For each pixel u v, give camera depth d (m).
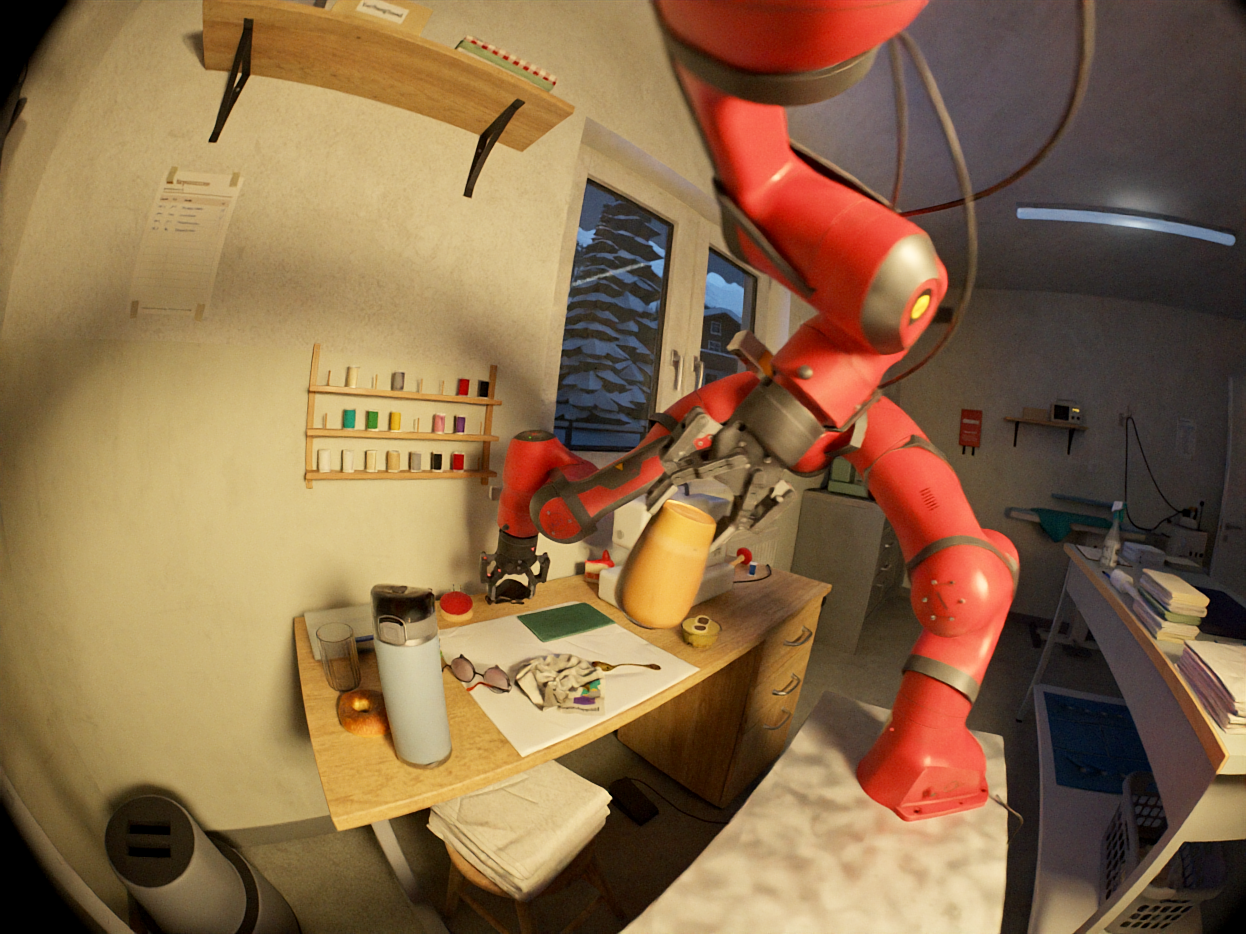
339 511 0.743
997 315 2.569
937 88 0.976
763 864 0.328
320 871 0.493
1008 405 2.551
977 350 2.713
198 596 0.489
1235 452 0.903
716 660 0.796
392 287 0.768
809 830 0.375
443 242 0.833
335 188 0.615
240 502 0.572
